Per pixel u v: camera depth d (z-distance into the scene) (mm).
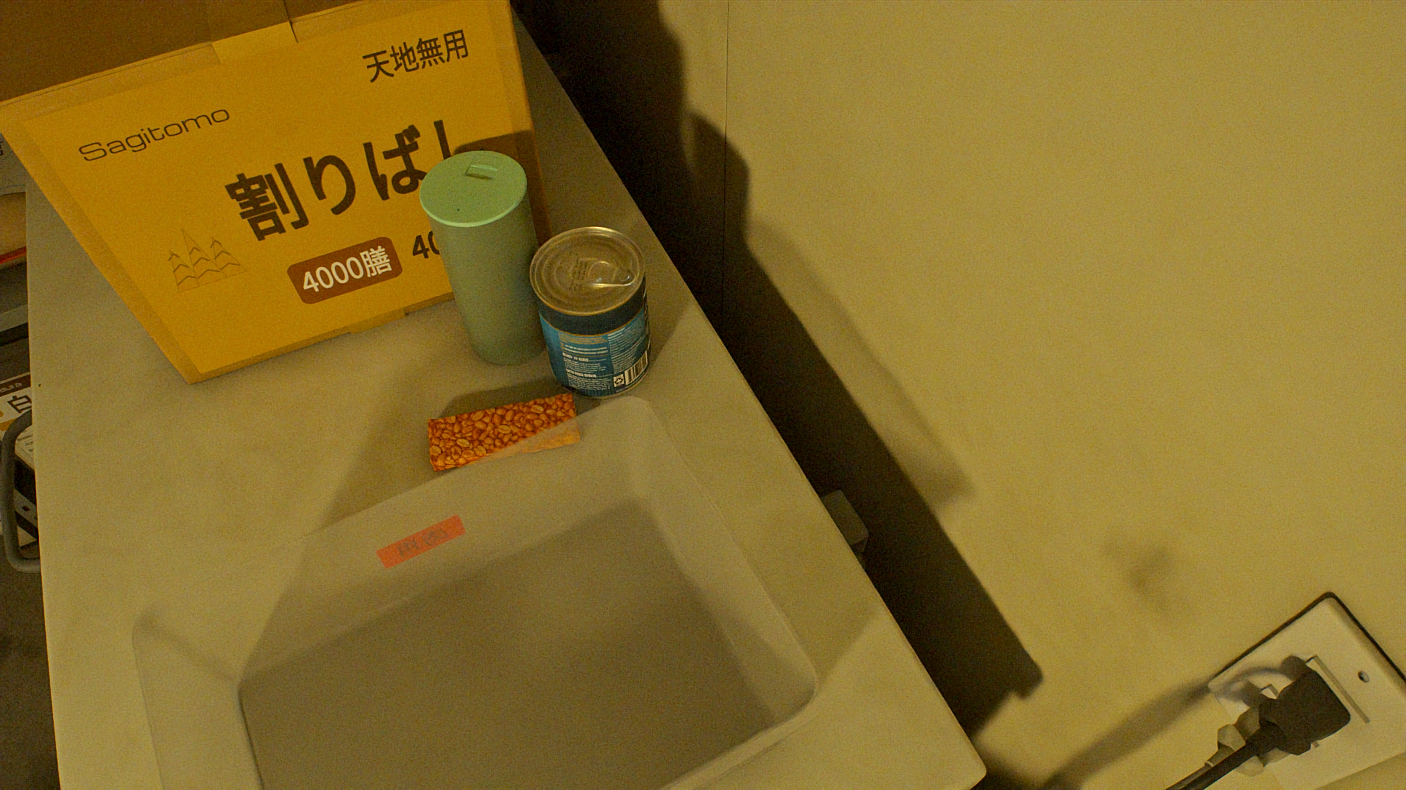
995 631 724
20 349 1356
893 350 714
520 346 771
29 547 1620
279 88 605
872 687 629
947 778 594
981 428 633
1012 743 769
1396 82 291
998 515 654
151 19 581
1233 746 426
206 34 570
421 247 765
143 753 600
